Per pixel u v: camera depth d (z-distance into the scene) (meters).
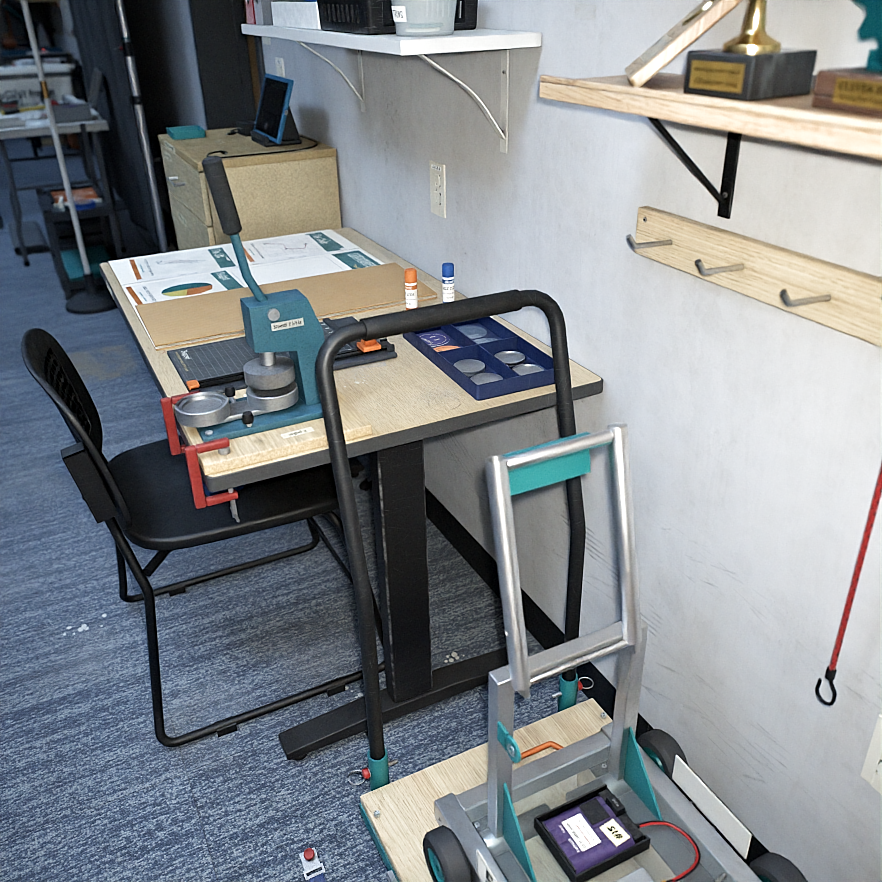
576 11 1.323
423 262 2.058
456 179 1.807
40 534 2.411
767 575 1.231
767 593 1.240
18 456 2.820
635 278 1.344
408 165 2.007
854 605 1.098
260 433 1.291
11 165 7.608
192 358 1.578
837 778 1.198
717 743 1.435
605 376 1.481
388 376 1.511
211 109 3.727
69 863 1.498
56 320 3.982
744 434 1.206
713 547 1.325
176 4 3.819
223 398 1.309
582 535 1.387
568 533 1.727
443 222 1.910
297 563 2.260
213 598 2.139
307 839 1.529
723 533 1.296
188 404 1.304
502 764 1.124
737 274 1.116
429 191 1.938
